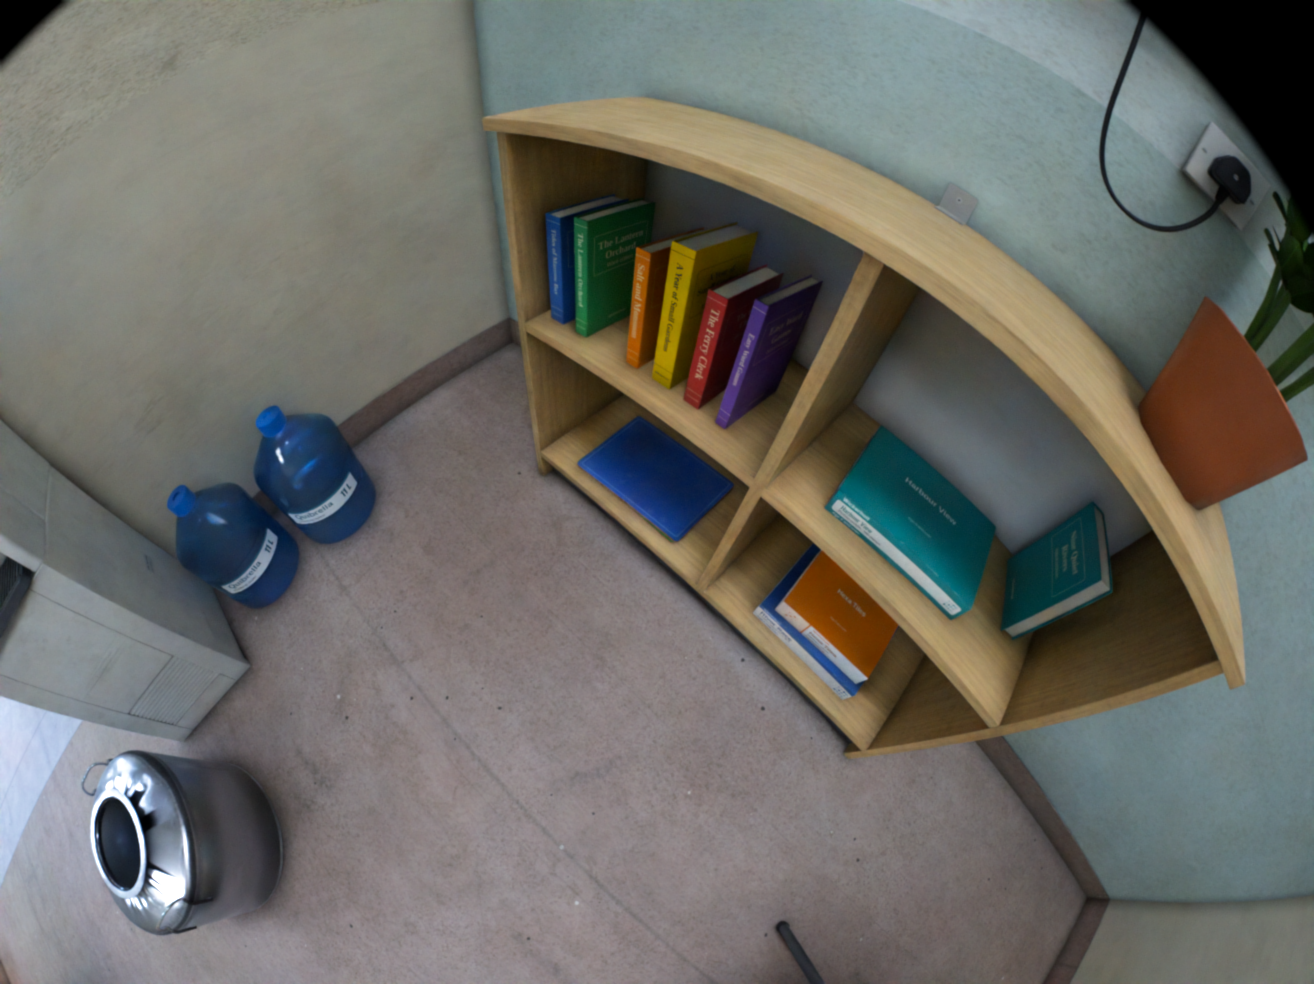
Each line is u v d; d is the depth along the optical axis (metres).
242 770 0.819
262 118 0.320
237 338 0.653
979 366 0.414
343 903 0.756
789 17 0.186
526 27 0.349
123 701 0.609
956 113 0.182
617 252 0.540
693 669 0.950
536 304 0.655
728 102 0.357
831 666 0.801
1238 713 0.207
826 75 0.242
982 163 0.213
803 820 0.842
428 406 1.191
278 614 0.970
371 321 0.886
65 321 0.305
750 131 0.333
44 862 0.630
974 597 0.469
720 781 0.872
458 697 0.919
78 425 0.453
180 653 0.698
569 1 0.274
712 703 0.926
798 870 0.805
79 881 0.646
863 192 0.268
